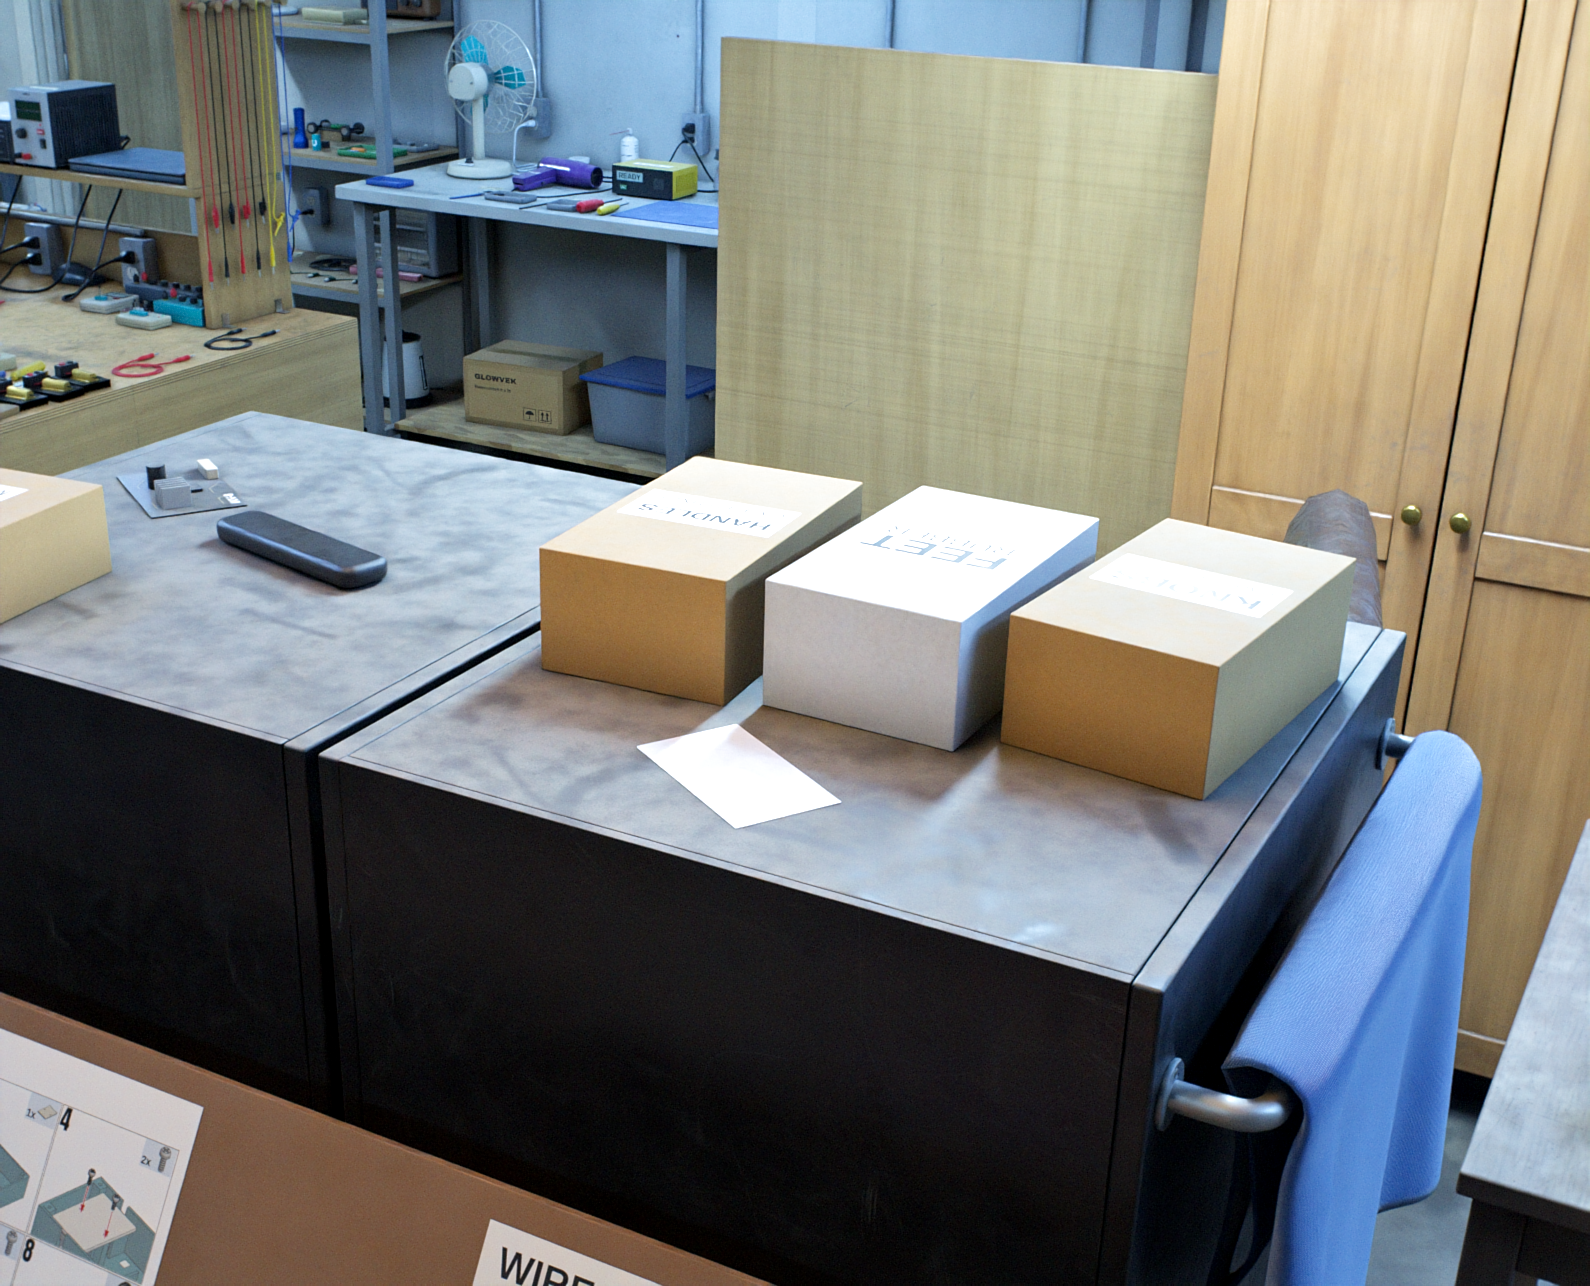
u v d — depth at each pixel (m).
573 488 1.759
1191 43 5.141
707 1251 1.243
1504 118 2.655
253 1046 1.385
